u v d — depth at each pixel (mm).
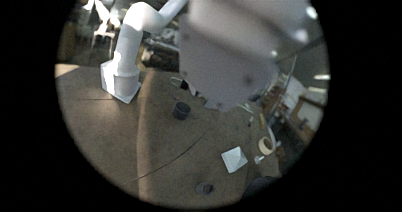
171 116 216
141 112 171
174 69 3405
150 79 356
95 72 138
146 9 133
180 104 236
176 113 213
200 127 215
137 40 166
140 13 125
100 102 91
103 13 1343
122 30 123
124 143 64
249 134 214
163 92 315
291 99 1990
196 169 71
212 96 79
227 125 259
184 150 120
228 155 106
